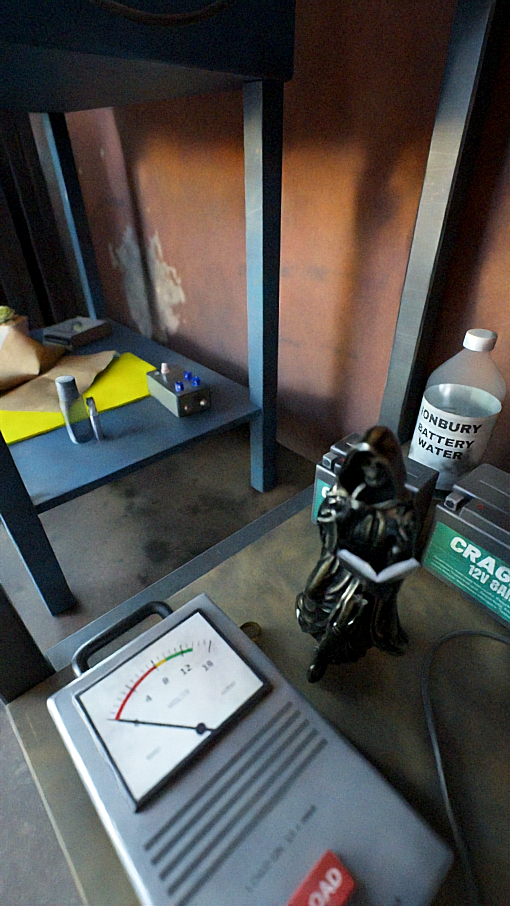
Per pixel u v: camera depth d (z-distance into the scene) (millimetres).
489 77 424
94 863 276
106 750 268
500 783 312
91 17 351
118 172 1037
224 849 235
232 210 807
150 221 1021
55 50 353
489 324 552
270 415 759
